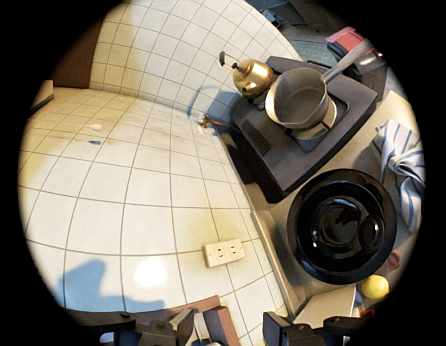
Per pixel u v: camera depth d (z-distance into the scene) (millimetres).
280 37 396
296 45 1015
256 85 411
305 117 301
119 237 168
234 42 412
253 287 227
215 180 403
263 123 486
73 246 109
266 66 376
